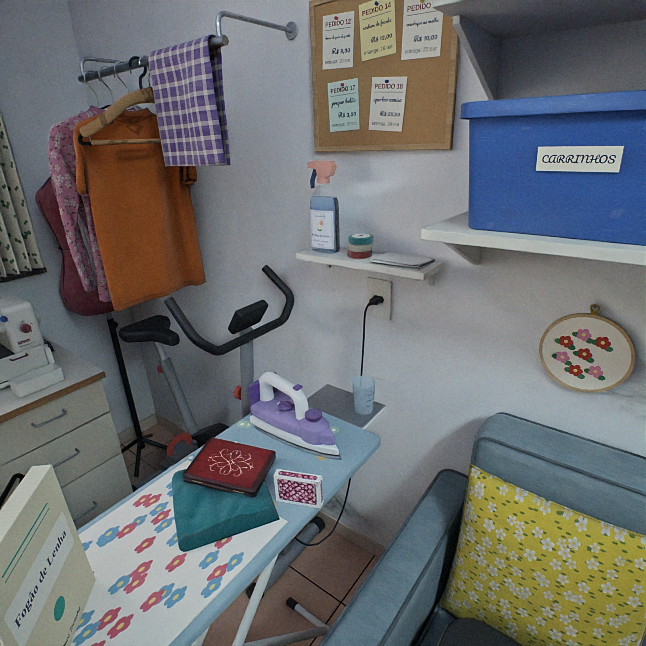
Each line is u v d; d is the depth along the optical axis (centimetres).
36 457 142.3
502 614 90.5
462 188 99.4
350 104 108.1
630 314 86.9
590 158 59.3
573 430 102.1
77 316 200.5
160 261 141.8
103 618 62.2
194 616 62.3
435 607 105.3
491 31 78.0
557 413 103.2
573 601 81.4
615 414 95.0
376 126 105.8
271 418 99.4
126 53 157.4
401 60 96.9
